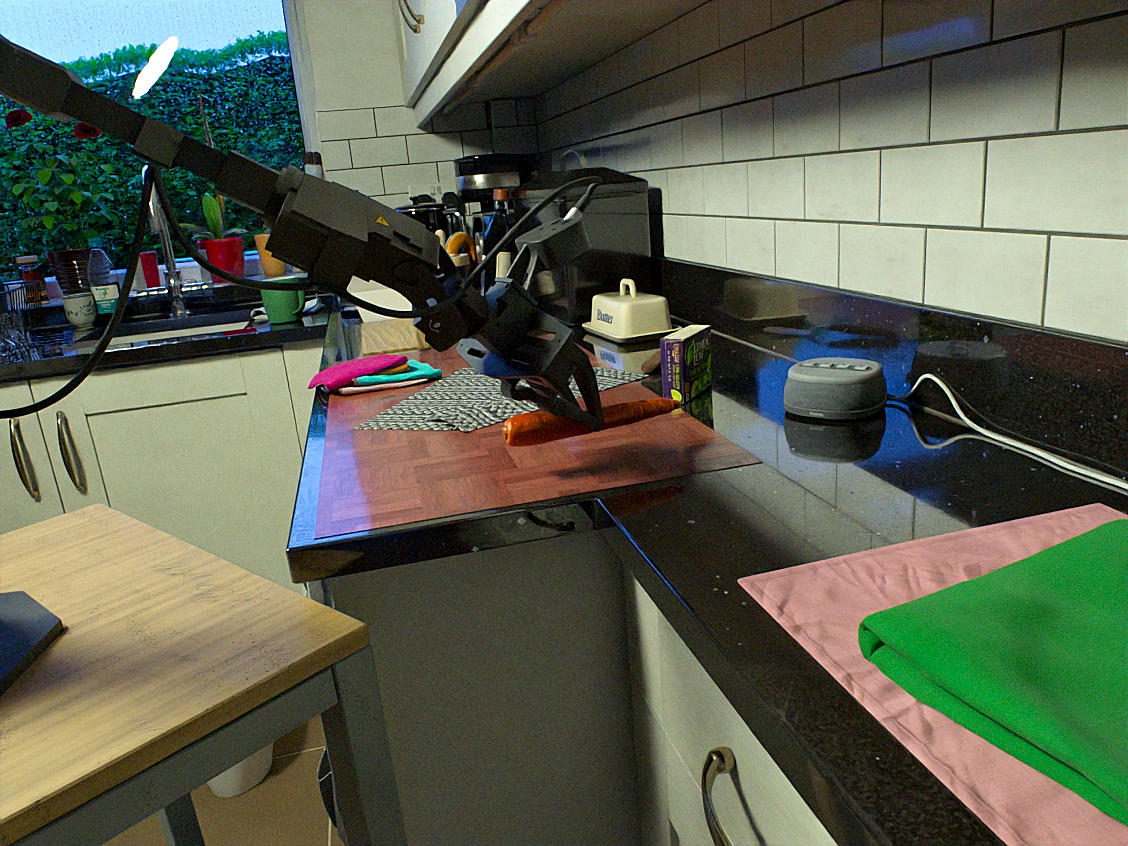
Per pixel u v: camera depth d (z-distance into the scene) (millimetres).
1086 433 630
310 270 555
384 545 630
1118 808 299
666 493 659
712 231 1270
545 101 2157
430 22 1432
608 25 1292
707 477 685
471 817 747
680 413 871
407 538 633
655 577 535
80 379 503
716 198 1238
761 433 786
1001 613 409
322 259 545
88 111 495
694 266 1335
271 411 1784
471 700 714
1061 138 621
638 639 696
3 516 1706
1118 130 573
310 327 1734
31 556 739
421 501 684
